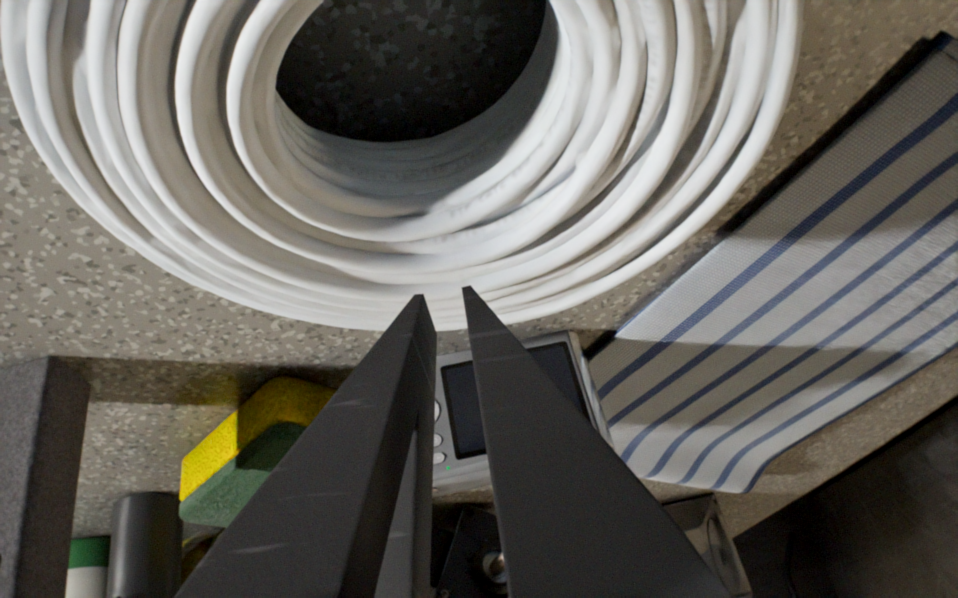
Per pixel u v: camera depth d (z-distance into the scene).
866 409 0.471
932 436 0.640
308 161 0.175
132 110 0.140
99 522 0.412
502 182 0.185
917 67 0.236
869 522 0.688
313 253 0.182
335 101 0.215
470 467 0.299
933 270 0.337
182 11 0.129
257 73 0.143
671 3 0.144
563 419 0.086
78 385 0.295
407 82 0.213
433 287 0.201
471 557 0.462
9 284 0.251
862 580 0.686
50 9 0.123
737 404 0.417
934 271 0.338
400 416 0.098
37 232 0.234
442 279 0.200
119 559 0.369
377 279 0.196
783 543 0.774
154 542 0.376
